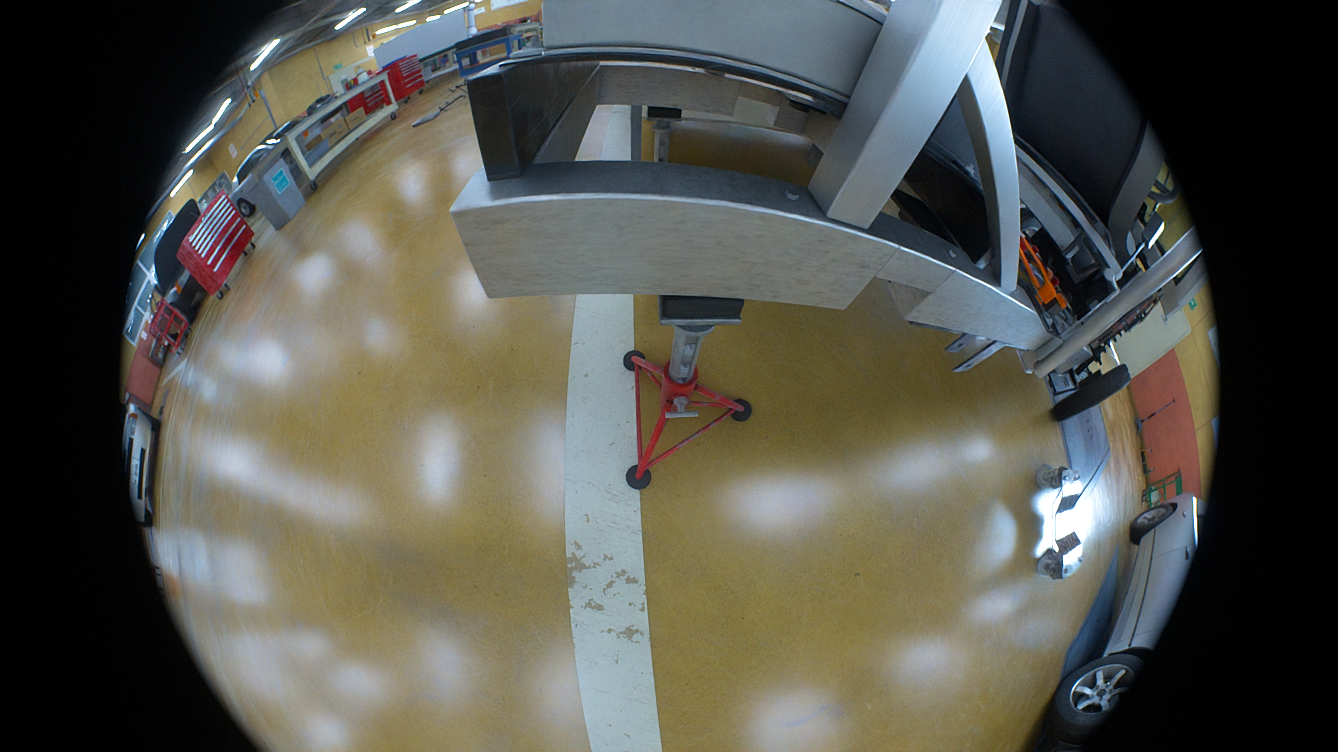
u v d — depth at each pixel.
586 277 0.211
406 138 1.325
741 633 0.423
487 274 0.192
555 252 0.186
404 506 0.455
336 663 0.237
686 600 0.446
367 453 0.484
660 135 0.523
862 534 0.500
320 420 0.492
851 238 0.182
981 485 0.545
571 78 0.212
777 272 0.218
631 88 0.410
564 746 0.292
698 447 0.558
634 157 0.816
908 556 0.478
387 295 0.663
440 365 0.586
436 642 0.352
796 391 0.617
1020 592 0.396
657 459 0.512
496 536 0.462
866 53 0.088
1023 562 0.437
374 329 0.614
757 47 0.101
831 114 0.390
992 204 0.140
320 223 0.892
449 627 0.372
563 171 0.159
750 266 0.212
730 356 0.639
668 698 0.363
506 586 0.427
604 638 0.406
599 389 0.588
